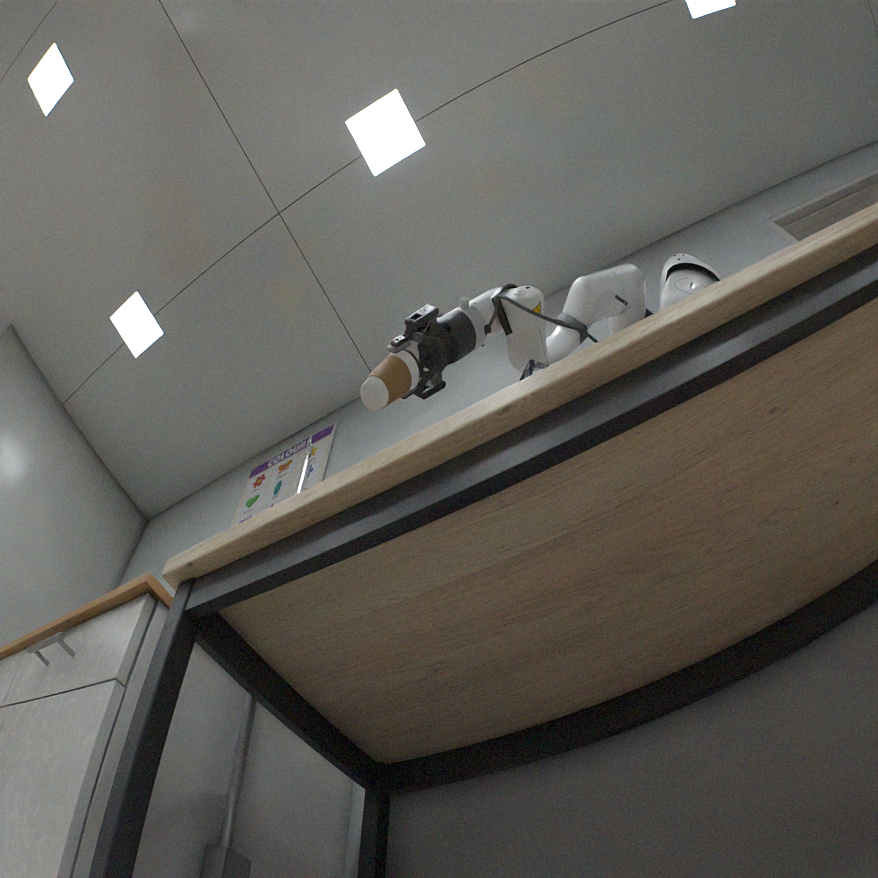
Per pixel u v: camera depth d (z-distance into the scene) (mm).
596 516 601
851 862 418
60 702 632
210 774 673
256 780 749
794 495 583
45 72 1448
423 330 1063
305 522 618
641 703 755
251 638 735
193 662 738
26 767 556
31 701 687
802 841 490
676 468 566
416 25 1476
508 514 602
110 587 2169
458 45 1507
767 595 675
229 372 2115
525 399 531
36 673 748
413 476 580
